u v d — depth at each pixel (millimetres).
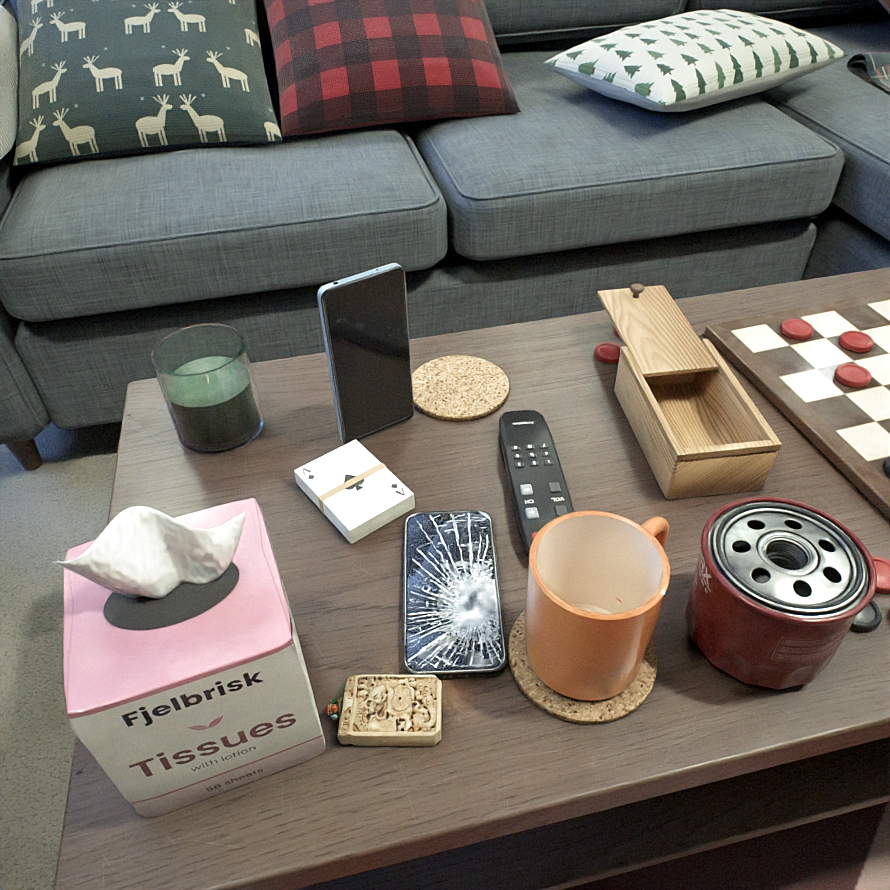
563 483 602
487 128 1261
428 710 462
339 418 643
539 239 1159
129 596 394
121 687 357
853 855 807
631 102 1231
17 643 1045
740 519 482
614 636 416
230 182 1111
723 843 698
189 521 437
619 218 1167
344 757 455
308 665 503
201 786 426
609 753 453
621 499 610
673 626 518
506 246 1154
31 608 1089
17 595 1107
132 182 1106
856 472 609
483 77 1265
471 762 451
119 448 675
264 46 1441
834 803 714
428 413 695
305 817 429
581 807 443
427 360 763
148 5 1214
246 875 407
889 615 519
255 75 1223
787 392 689
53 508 1240
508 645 505
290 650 379
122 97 1155
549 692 477
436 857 688
